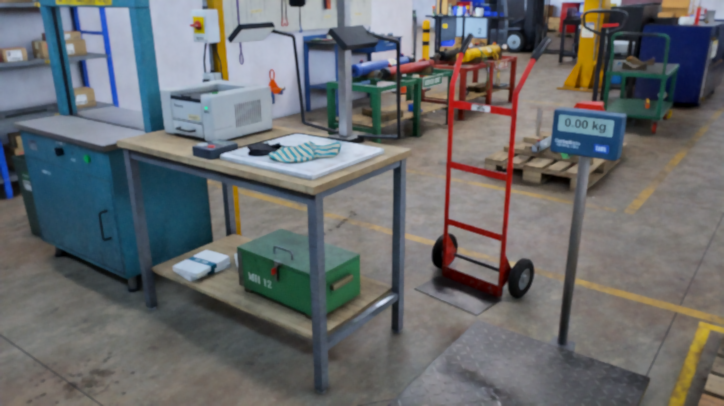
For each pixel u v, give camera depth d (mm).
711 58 7452
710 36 7026
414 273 3190
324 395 2235
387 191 4486
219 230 3778
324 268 2087
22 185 3605
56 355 2492
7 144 4530
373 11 8171
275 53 6844
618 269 3220
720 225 3805
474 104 2748
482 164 5159
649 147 5672
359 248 3502
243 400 2211
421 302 2894
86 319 2764
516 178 4773
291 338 2602
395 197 2428
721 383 2059
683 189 4487
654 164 5126
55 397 2234
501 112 2659
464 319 2743
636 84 7650
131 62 5421
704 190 4462
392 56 8751
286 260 2374
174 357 2473
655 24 7399
